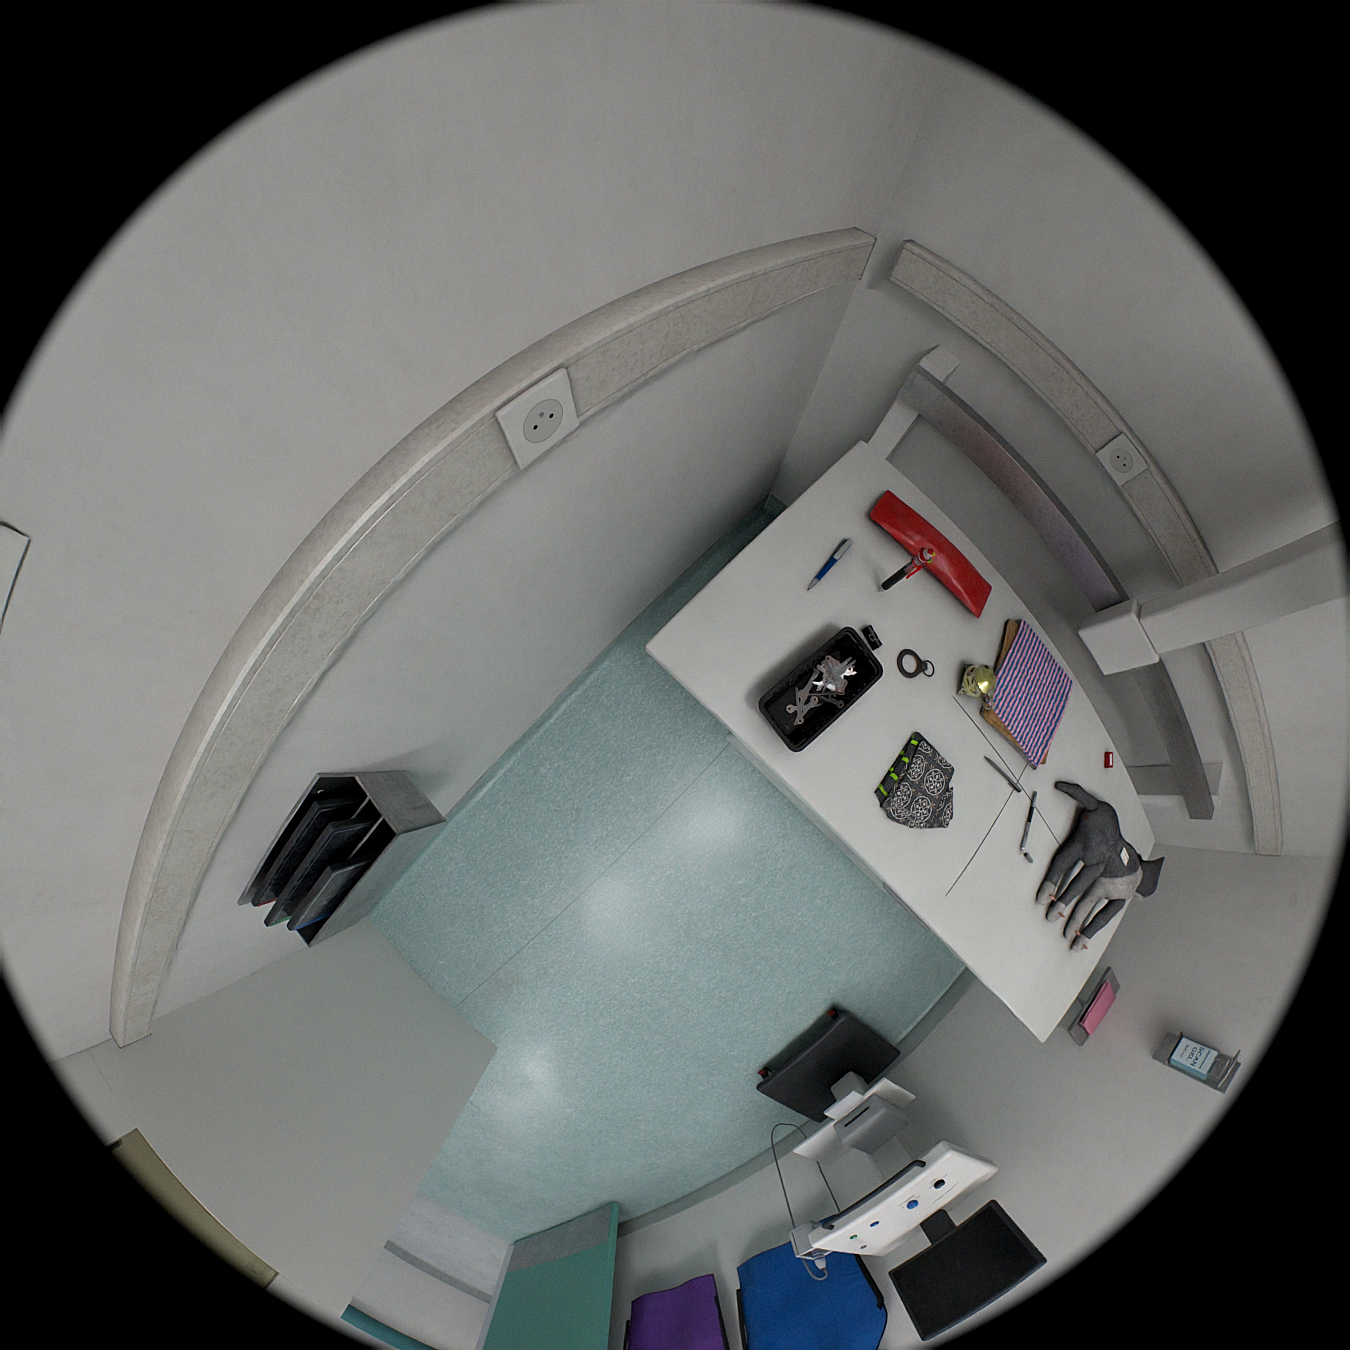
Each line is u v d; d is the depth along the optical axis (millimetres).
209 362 105
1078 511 559
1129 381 271
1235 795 381
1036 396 466
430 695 681
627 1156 1142
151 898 233
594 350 321
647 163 174
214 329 92
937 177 230
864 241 371
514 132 101
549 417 348
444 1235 936
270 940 685
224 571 221
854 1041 1129
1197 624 311
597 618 1092
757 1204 851
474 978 1289
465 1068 1030
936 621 660
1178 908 522
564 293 275
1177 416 224
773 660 648
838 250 368
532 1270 704
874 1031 1240
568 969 1302
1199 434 201
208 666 253
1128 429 327
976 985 1138
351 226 106
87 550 94
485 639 705
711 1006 1279
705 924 1330
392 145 68
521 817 1386
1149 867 485
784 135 172
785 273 369
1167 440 272
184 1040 337
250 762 325
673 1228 892
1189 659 449
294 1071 545
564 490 556
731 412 723
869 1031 1137
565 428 378
